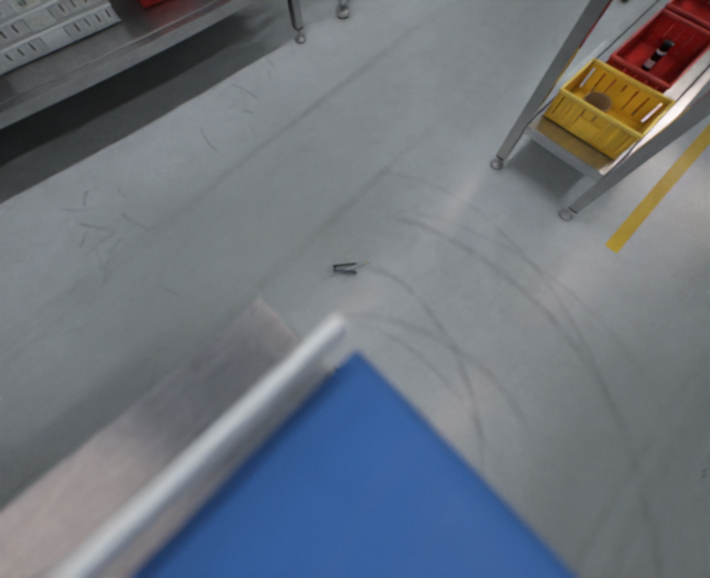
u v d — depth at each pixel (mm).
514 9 1374
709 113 627
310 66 1232
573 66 1263
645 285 945
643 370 858
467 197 1039
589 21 658
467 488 105
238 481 102
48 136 1075
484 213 1019
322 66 1234
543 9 1376
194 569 95
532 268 955
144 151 1069
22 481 738
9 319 863
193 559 96
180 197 1010
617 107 894
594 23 657
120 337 852
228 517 99
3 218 966
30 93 849
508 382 837
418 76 1229
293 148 1091
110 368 824
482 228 999
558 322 898
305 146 1095
